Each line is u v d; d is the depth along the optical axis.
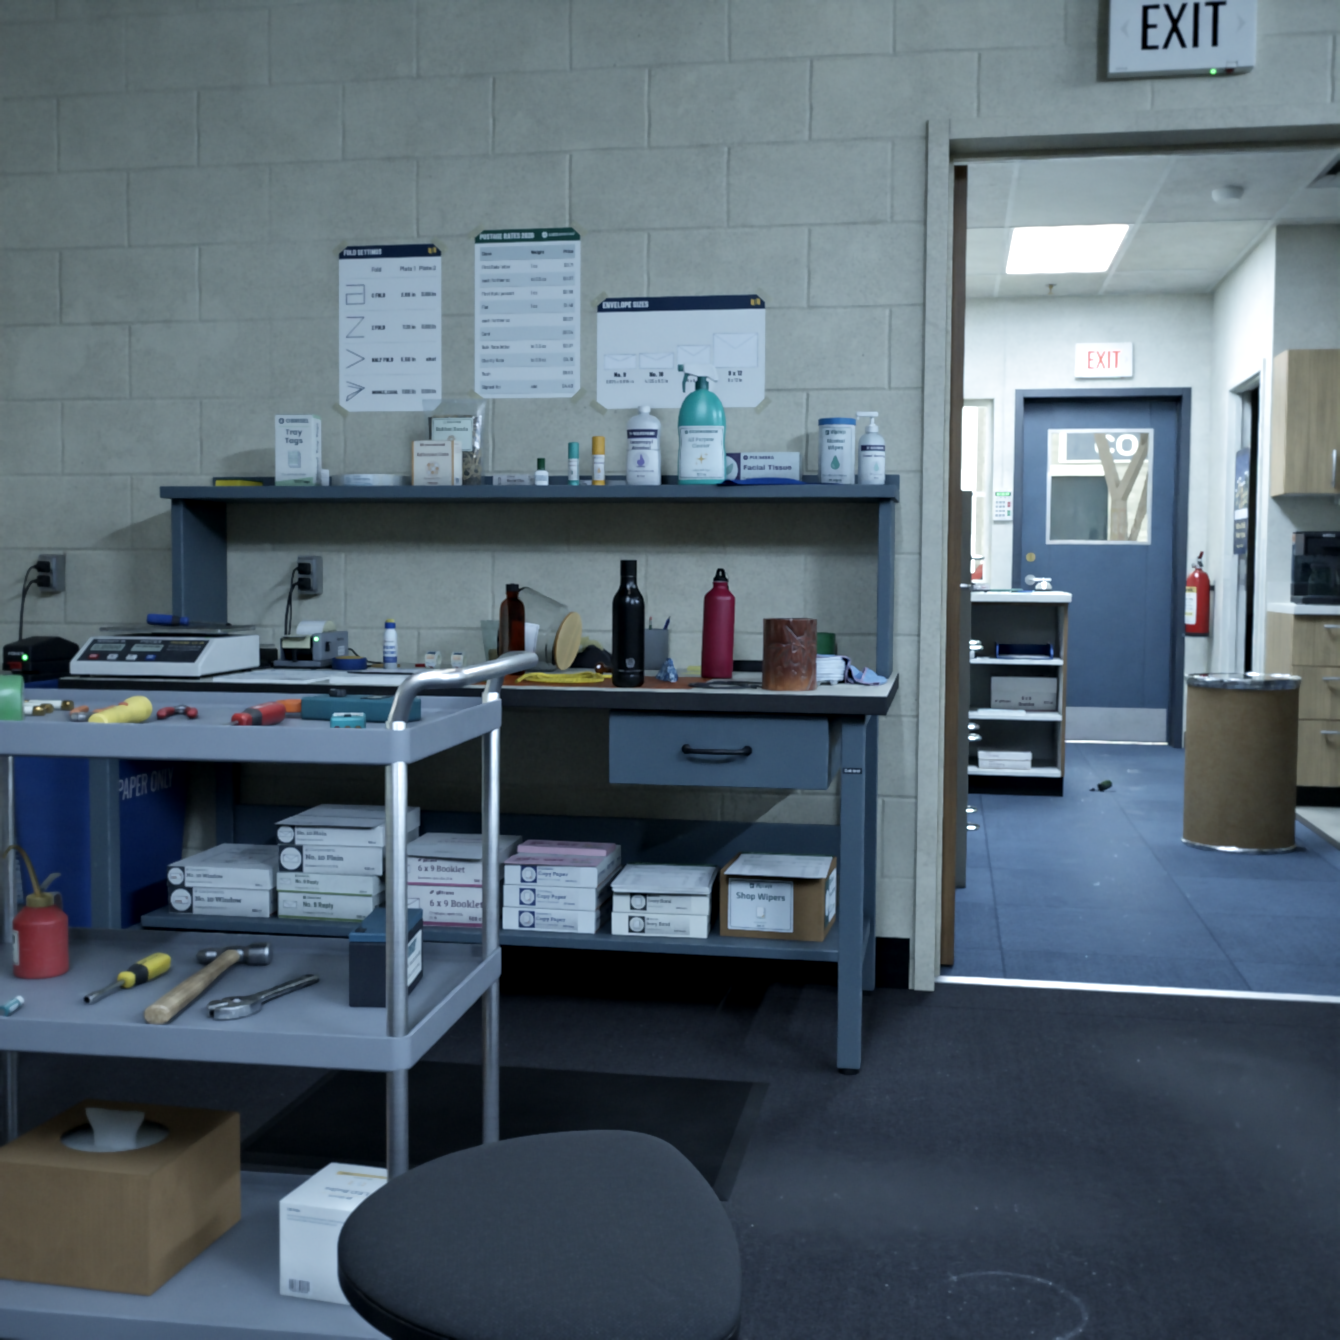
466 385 4.060
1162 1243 2.457
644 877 3.601
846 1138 2.903
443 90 4.026
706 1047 3.449
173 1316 1.880
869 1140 2.893
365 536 4.131
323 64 4.079
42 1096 3.098
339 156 4.085
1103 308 9.323
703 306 3.939
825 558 3.921
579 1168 1.297
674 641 4.001
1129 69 3.683
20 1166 1.959
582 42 3.956
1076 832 6.325
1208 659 9.150
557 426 4.023
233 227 4.148
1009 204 7.040
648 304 3.963
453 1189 1.252
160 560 4.238
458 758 4.120
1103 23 3.733
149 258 4.195
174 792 4.109
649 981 3.997
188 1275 1.989
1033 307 9.394
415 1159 2.759
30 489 4.294
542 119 3.985
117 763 3.559
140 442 4.229
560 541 4.039
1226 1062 3.368
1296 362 7.165
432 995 2.022
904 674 3.902
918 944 3.922
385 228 4.074
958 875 5.206
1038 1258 2.401
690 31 3.907
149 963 2.080
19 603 4.319
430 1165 1.309
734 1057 3.380
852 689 3.322
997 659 7.316
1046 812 6.844
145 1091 3.133
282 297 4.135
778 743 3.232
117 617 4.269
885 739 3.920
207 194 4.155
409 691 1.744
